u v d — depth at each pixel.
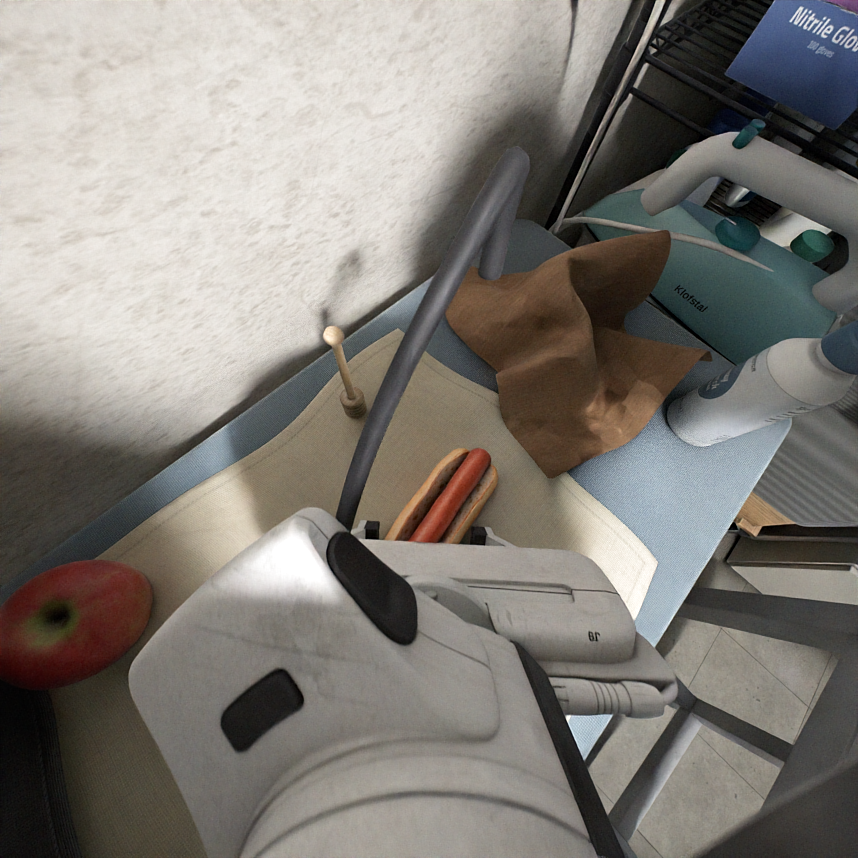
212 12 0.154
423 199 0.343
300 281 0.303
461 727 0.069
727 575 1.141
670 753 0.787
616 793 0.919
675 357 0.288
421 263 0.423
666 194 0.342
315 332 0.369
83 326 0.206
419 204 0.344
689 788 0.934
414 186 0.321
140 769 0.211
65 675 0.181
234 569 0.082
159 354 0.255
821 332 0.311
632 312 0.369
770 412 0.245
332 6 0.184
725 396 0.265
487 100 0.311
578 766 0.079
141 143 0.168
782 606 0.420
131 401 0.266
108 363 0.233
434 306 0.070
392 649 0.074
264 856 0.061
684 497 0.299
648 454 0.311
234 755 0.077
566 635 0.139
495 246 0.076
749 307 0.333
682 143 0.931
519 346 0.308
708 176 0.318
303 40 0.185
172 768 0.081
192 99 0.170
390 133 0.263
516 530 0.278
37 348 0.197
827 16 0.300
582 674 0.135
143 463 0.323
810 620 0.382
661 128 0.716
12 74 0.129
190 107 0.171
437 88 0.265
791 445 0.787
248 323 0.295
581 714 0.124
